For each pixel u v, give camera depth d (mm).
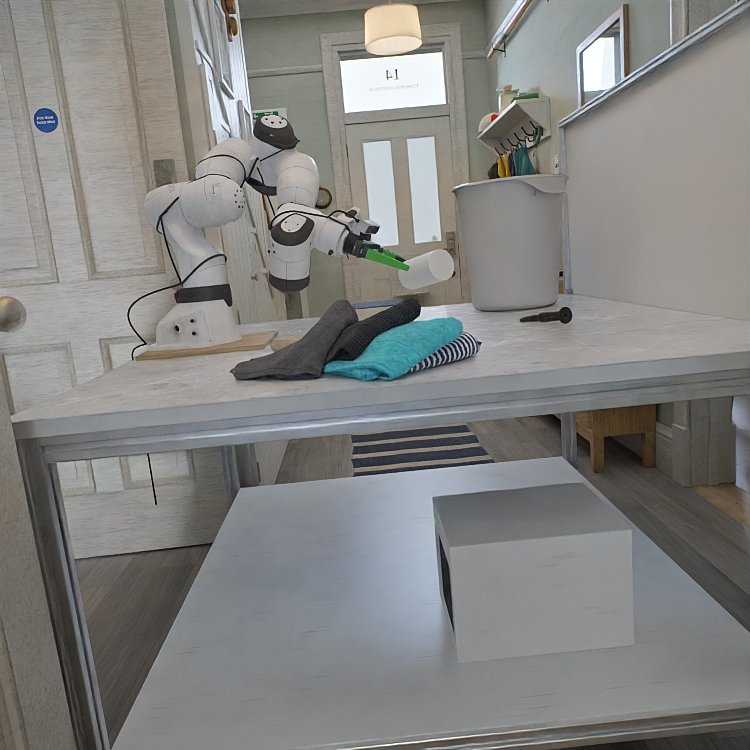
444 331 1034
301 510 2051
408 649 1276
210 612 1485
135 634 1862
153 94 2133
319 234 1547
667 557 1541
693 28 2246
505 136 4772
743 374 958
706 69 1285
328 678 1210
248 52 5102
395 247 5416
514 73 4446
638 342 1101
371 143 5280
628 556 1191
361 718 1097
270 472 2910
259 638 1362
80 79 2112
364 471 3088
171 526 2393
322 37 5082
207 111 2341
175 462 2357
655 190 1545
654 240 1575
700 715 1058
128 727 1128
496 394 951
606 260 1885
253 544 1831
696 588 1397
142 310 2251
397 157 5289
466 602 1197
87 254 2205
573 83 3376
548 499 1353
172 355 1488
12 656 804
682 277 1457
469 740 1052
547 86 3789
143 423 931
